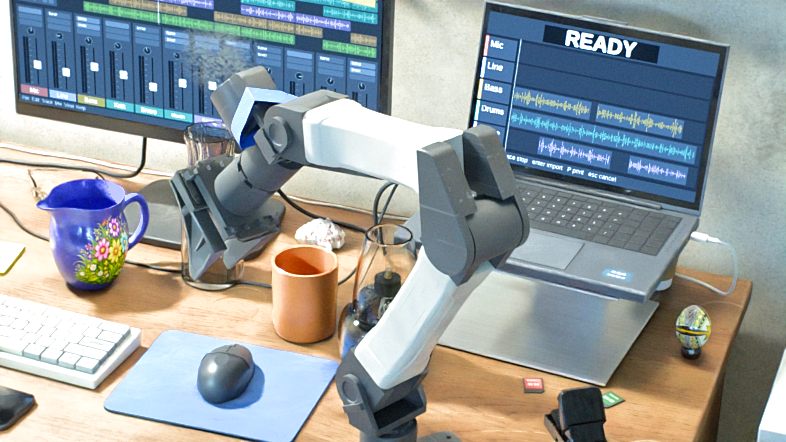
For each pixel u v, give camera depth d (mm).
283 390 2240
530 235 2315
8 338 2285
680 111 2358
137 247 2551
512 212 1865
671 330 2399
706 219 2530
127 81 2551
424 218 1853
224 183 2097
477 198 1867
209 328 2369
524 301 2441
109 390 2236
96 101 2582
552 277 2240
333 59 2434
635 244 2302
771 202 2489
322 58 2438
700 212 2372
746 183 2490
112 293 2439
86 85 2576
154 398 2216
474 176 1879
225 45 2478
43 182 2714
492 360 2322
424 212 1851
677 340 2378
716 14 2406
